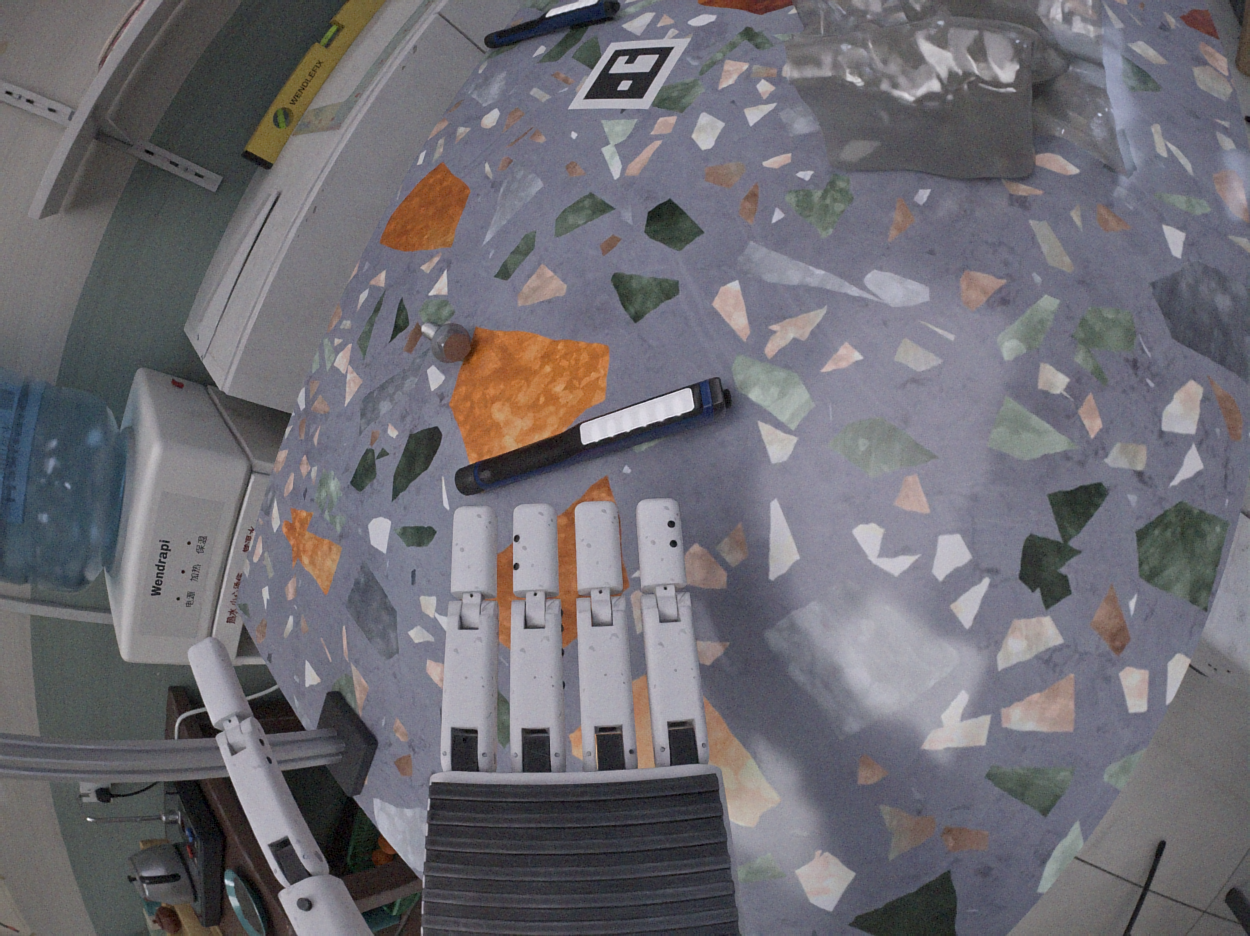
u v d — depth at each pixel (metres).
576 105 0.359
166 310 0.657
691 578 0.254
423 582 0.342
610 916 0.099
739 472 0.252
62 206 0.439
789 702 0.220
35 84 0.295
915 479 0.211
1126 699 0.143
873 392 0.226
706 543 0.254
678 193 0.297
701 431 0.265
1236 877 0.293
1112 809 0.575
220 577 0.579
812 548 0.229
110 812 0.749
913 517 0.209
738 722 0.230
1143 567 0.151
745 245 0.270
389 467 0.380
